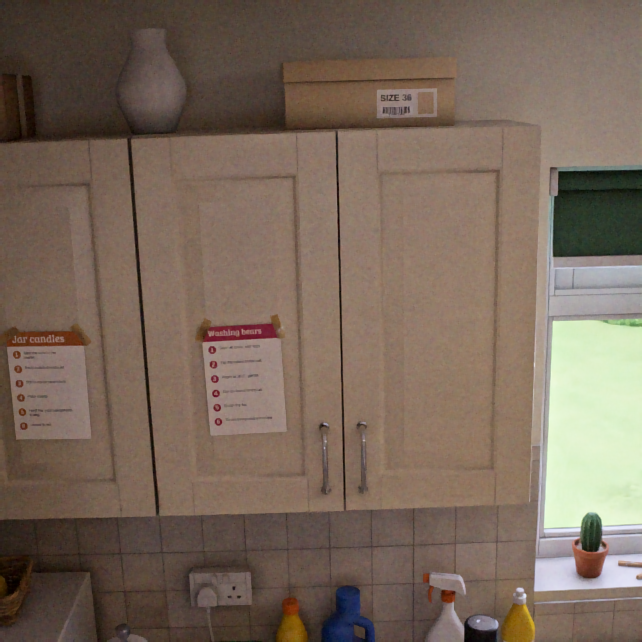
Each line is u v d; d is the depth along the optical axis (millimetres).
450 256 1681
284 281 1692
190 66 1898
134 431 1756
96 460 1773
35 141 1637
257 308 1701
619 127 1941
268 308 1701
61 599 2026
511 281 1693
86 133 1888
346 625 2085
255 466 1783
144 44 1693
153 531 2150
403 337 1718
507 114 1931
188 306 1705
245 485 1787
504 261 1683
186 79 1905
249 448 1769
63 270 1678
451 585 2080
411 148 1631
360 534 2158
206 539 2156
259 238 1668
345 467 1780
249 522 2147
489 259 1689
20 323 1702
